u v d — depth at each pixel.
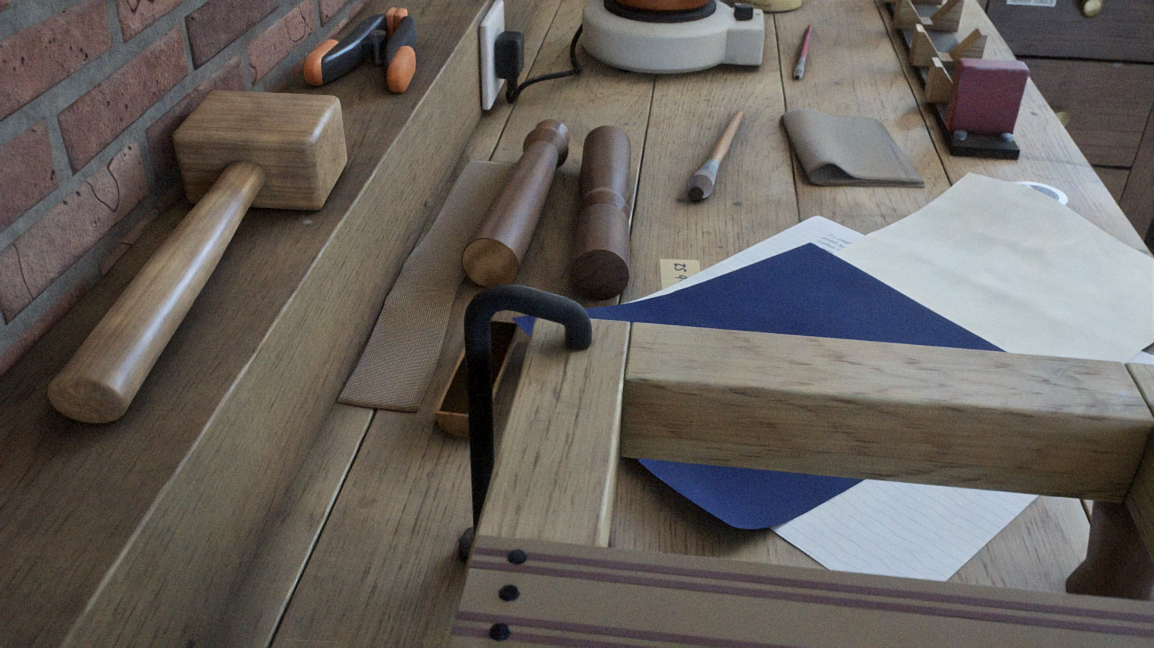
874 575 0.348
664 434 0.456
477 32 0.975
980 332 0.718
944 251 0.814
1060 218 0.836
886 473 0.453
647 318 0.718
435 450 0.607
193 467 0.454
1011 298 0.752
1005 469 0.445
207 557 0.476
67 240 0.543
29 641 0.364
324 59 0.802
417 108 0.782
